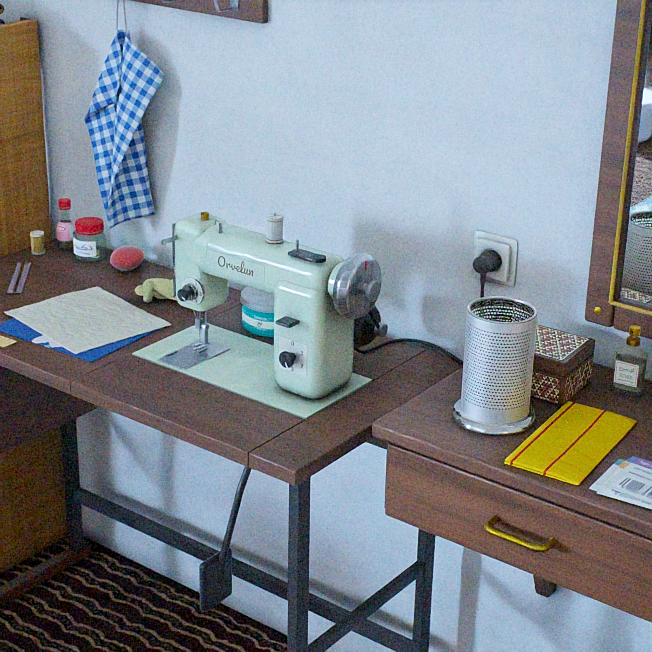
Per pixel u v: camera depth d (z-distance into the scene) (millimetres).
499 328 1910
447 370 2303
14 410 2474
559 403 2051
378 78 2290
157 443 2939
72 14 2690
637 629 2317
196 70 2535
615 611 2334
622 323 2120
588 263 2155
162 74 2561
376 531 2621
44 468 3085
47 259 2742
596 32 2025
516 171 2183
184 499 2942
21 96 2753
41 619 2908
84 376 2253
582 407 2039
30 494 3071
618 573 1812
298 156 2450
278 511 2772
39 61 2767
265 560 2843
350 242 2438
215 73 2509
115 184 2662
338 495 2654
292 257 2129
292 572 2111
